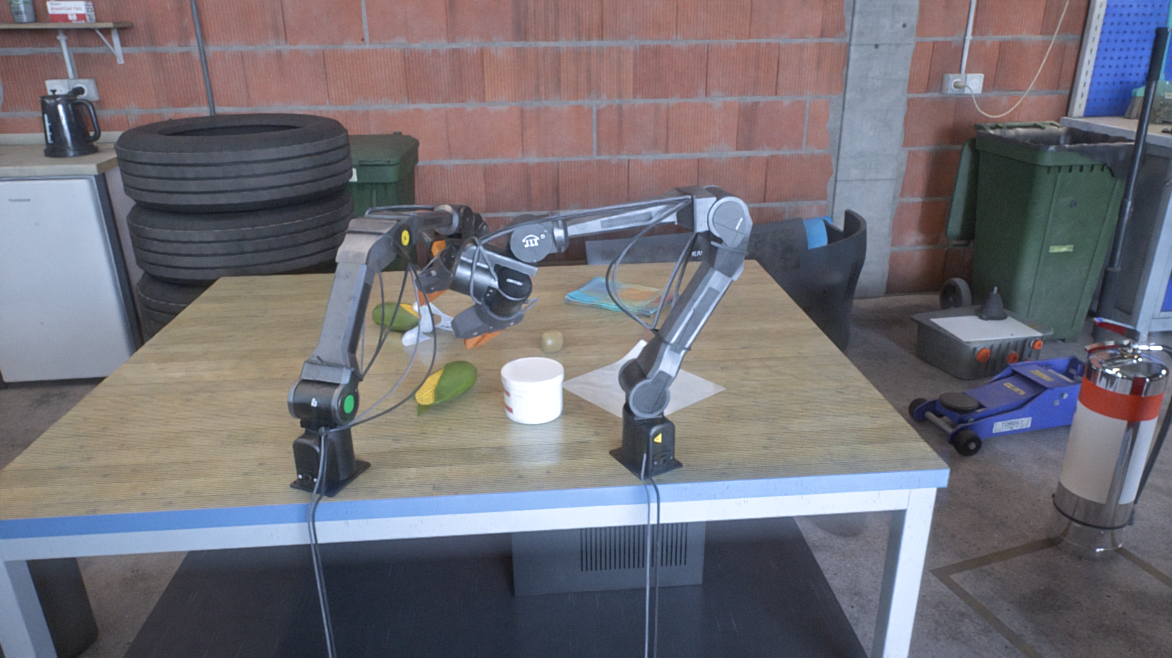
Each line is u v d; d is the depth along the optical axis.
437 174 3.640
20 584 1.187
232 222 2.257
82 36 3.264
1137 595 2.028
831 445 1.288
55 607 1.790
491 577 1.756
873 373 3.274
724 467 1.228
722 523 1.934
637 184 3.773
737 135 3.749
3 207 2.920
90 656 1.862
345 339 1.177
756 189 3.852
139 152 2.193
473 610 1.659
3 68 3.273
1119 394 1.989
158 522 1.138
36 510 1.135
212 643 1.578
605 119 3.643
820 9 3.582
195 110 3.419
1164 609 1.980
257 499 1.157
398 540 1.881
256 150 2.208
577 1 3.446
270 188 2.263
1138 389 1.967
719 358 1.612
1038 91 3.847
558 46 3.506
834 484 1.212
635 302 1.890
